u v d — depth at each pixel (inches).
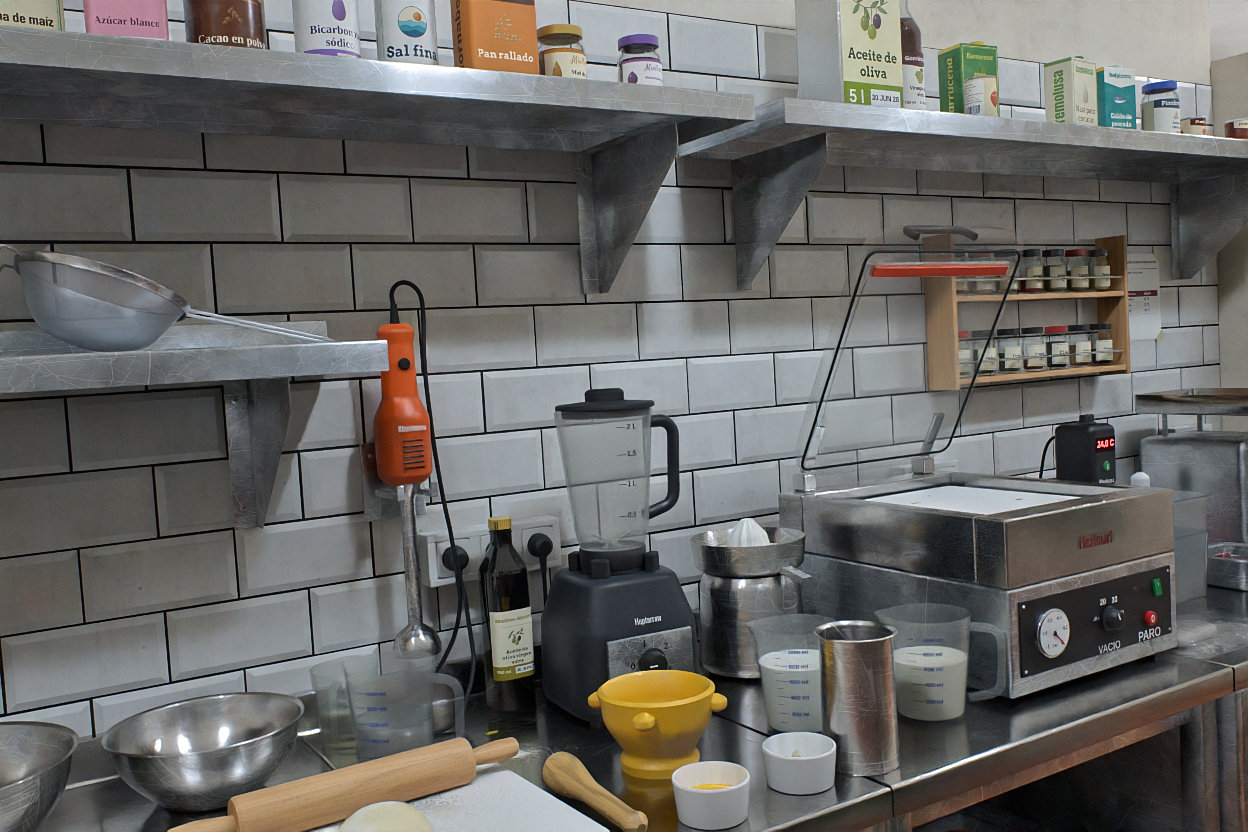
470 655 70.63
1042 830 74.05
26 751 53.90
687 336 79.00
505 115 68.02
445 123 68.92
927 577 66.39
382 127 66.81
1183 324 110.57
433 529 69.15
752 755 56.95
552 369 73.47
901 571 68.24
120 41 48.48
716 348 80.35
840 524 72.50
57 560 58.21
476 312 70.49
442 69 56.32
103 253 59.09
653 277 77.39
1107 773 74.96
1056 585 63.46
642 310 77.01
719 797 48.12
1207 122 112.14
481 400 70.85
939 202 92.09
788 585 69.87
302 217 64.57
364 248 66.60
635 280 76.62
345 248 66.00
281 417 56.88
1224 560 85.16
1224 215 105.51
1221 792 68.17
